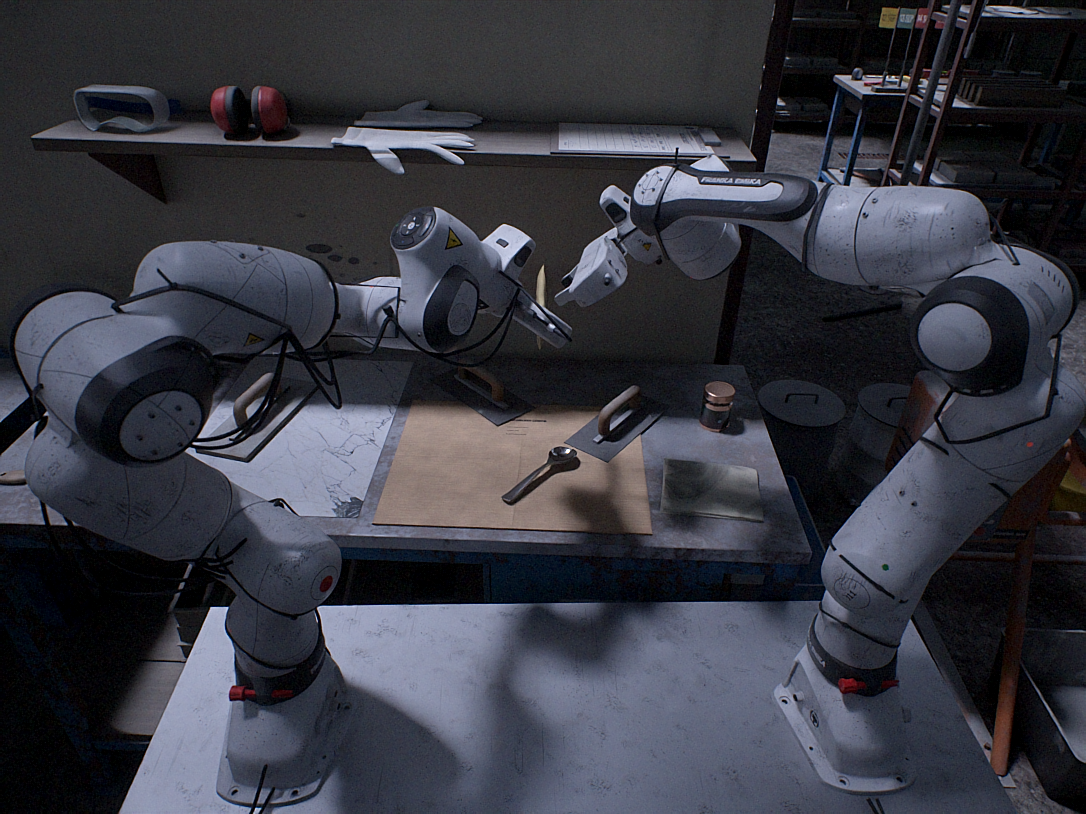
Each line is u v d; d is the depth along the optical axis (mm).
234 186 1617
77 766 1794
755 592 2116
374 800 1002
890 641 999
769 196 864
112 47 1470
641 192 967
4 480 1346
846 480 2637
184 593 1761
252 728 994
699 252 1005
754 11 1400
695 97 1487
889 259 800
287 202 1633
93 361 616
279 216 1651
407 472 1398
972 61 6845
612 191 1109
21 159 1599
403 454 1444
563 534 1276
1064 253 4127
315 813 986
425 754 1057
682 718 1113
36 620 1469
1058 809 1760
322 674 1055
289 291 731
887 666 1032
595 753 1064
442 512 1308
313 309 758
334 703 1077
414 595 1804
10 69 1499
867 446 2510
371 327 977
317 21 1432
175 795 1003
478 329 1793
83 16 1441
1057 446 765
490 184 1596
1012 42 7082
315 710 1028
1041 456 769
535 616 1267
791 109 7049
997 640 2165
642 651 1212
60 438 671
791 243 870
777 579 1305
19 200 1650
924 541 858
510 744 1073
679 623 1261
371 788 1016
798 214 845
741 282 2758
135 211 1655
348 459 1432
